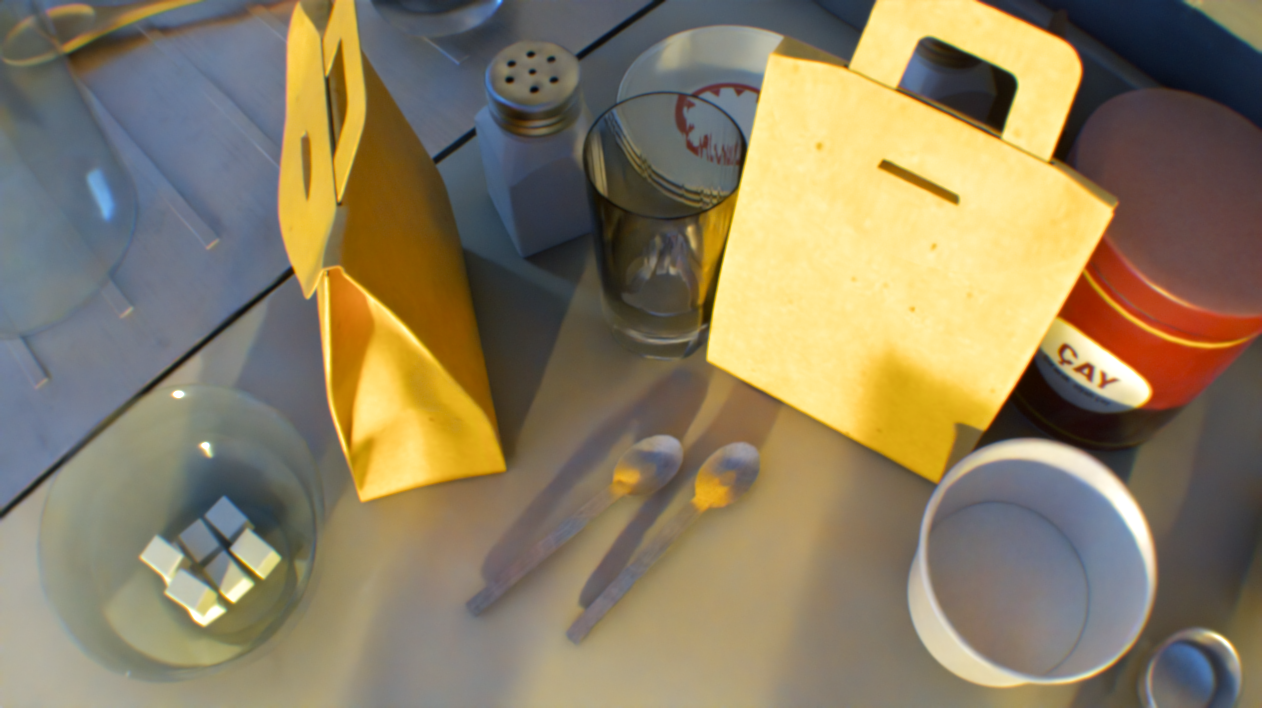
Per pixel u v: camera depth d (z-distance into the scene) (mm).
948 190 318
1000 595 394
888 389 394
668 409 445
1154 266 325
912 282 348
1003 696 381
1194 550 406
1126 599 360
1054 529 407
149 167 516
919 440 407
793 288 383
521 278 478
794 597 405
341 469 435
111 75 553
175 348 465
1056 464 382
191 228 496
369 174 326
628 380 452
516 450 438
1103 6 432
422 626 402
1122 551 371
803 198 352
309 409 448
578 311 469
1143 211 336
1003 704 380
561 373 455
